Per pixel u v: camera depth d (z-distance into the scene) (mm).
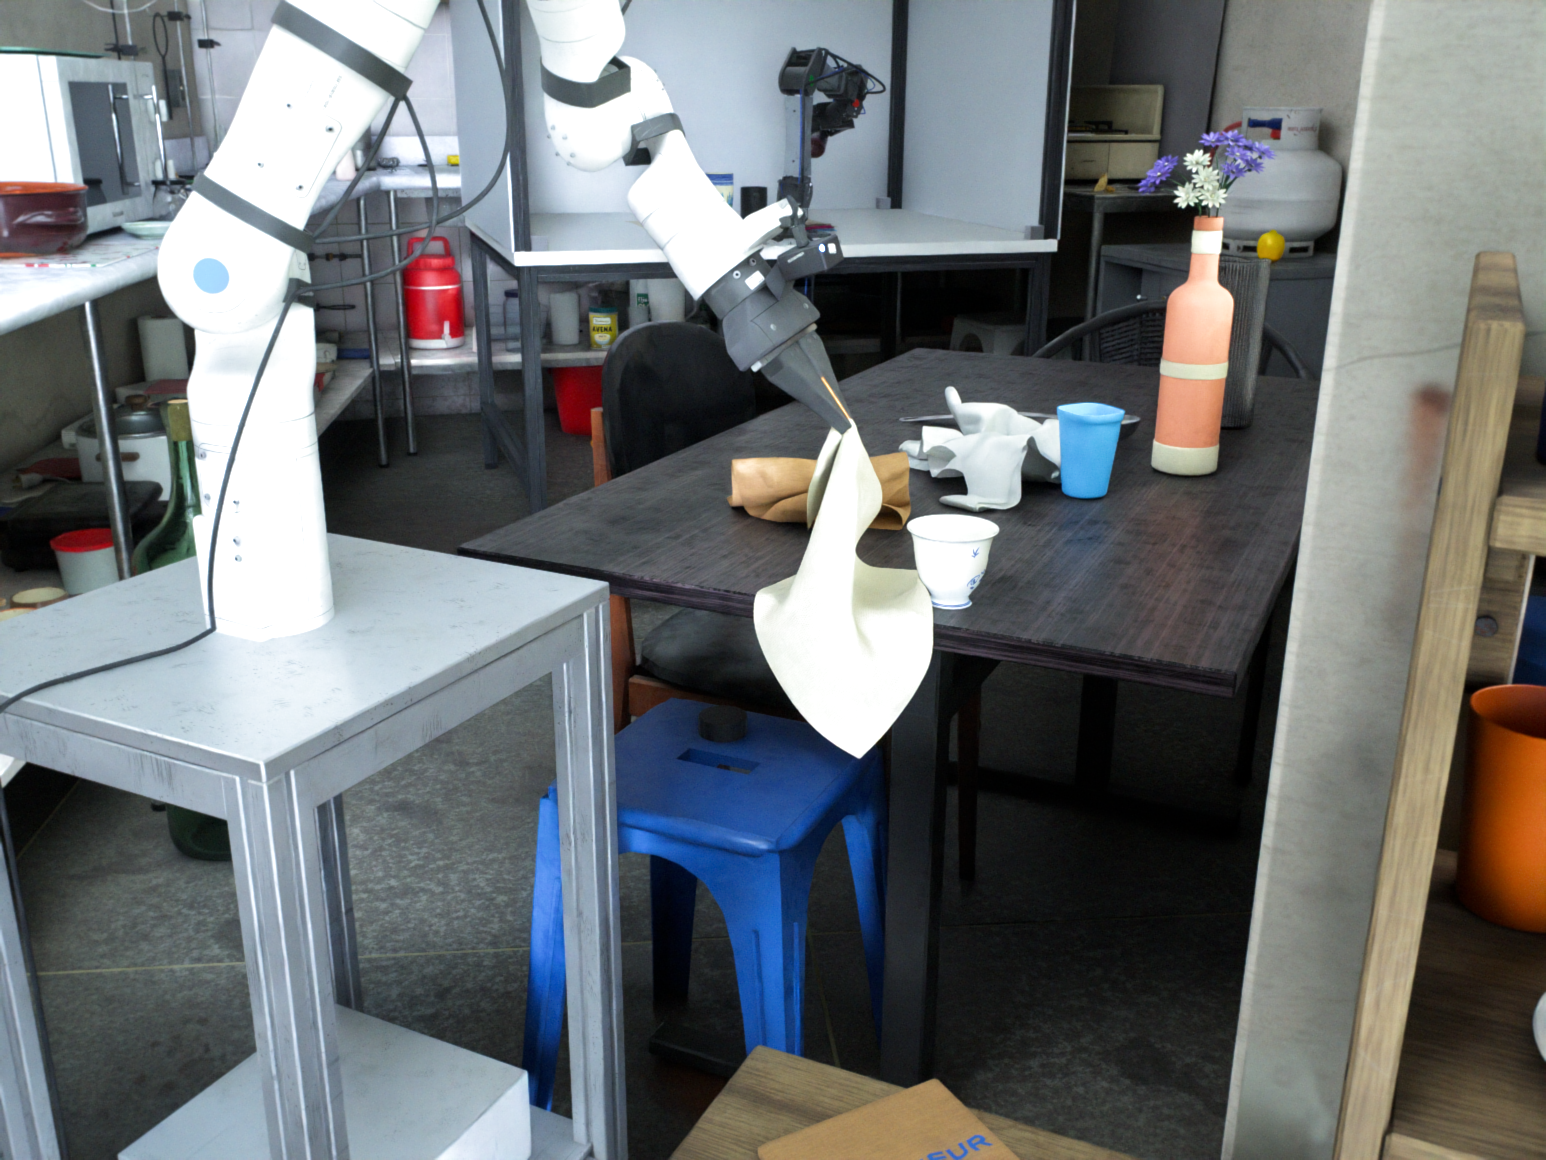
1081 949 2061
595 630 1276
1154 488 1684
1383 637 824
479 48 3643
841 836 2368
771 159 4668
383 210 5140
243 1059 1814
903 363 2457
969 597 1313
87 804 2456
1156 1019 1906
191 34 4784
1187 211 4264
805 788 1542
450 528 4020
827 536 1240
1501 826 723
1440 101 735
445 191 4583
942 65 4408
